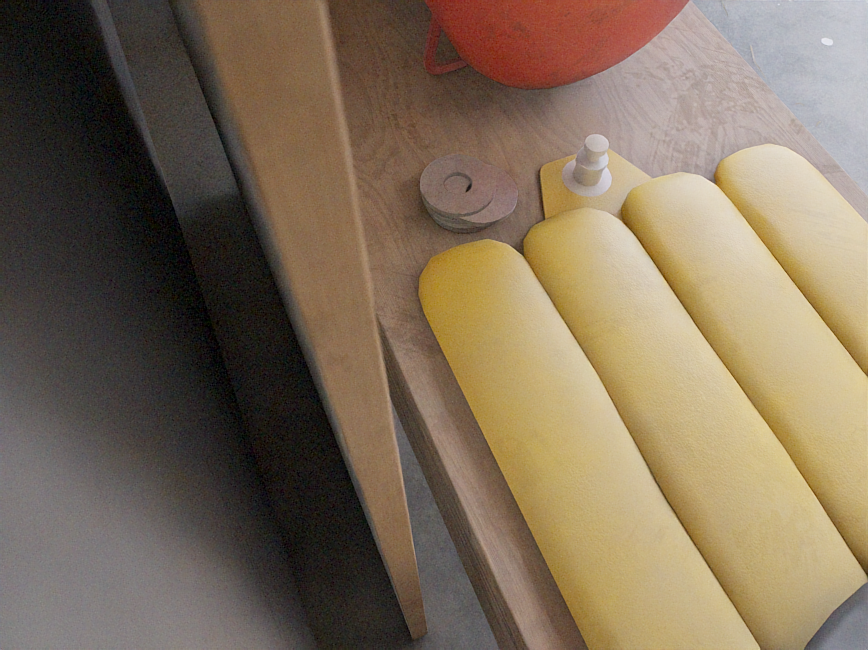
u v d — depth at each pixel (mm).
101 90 552
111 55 794
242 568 384
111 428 220
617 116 627
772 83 1074
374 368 186
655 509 447
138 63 1078
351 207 129
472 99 635
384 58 658
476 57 542
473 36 520
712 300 517
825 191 568
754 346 499
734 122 625
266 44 95
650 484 456
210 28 90
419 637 704
